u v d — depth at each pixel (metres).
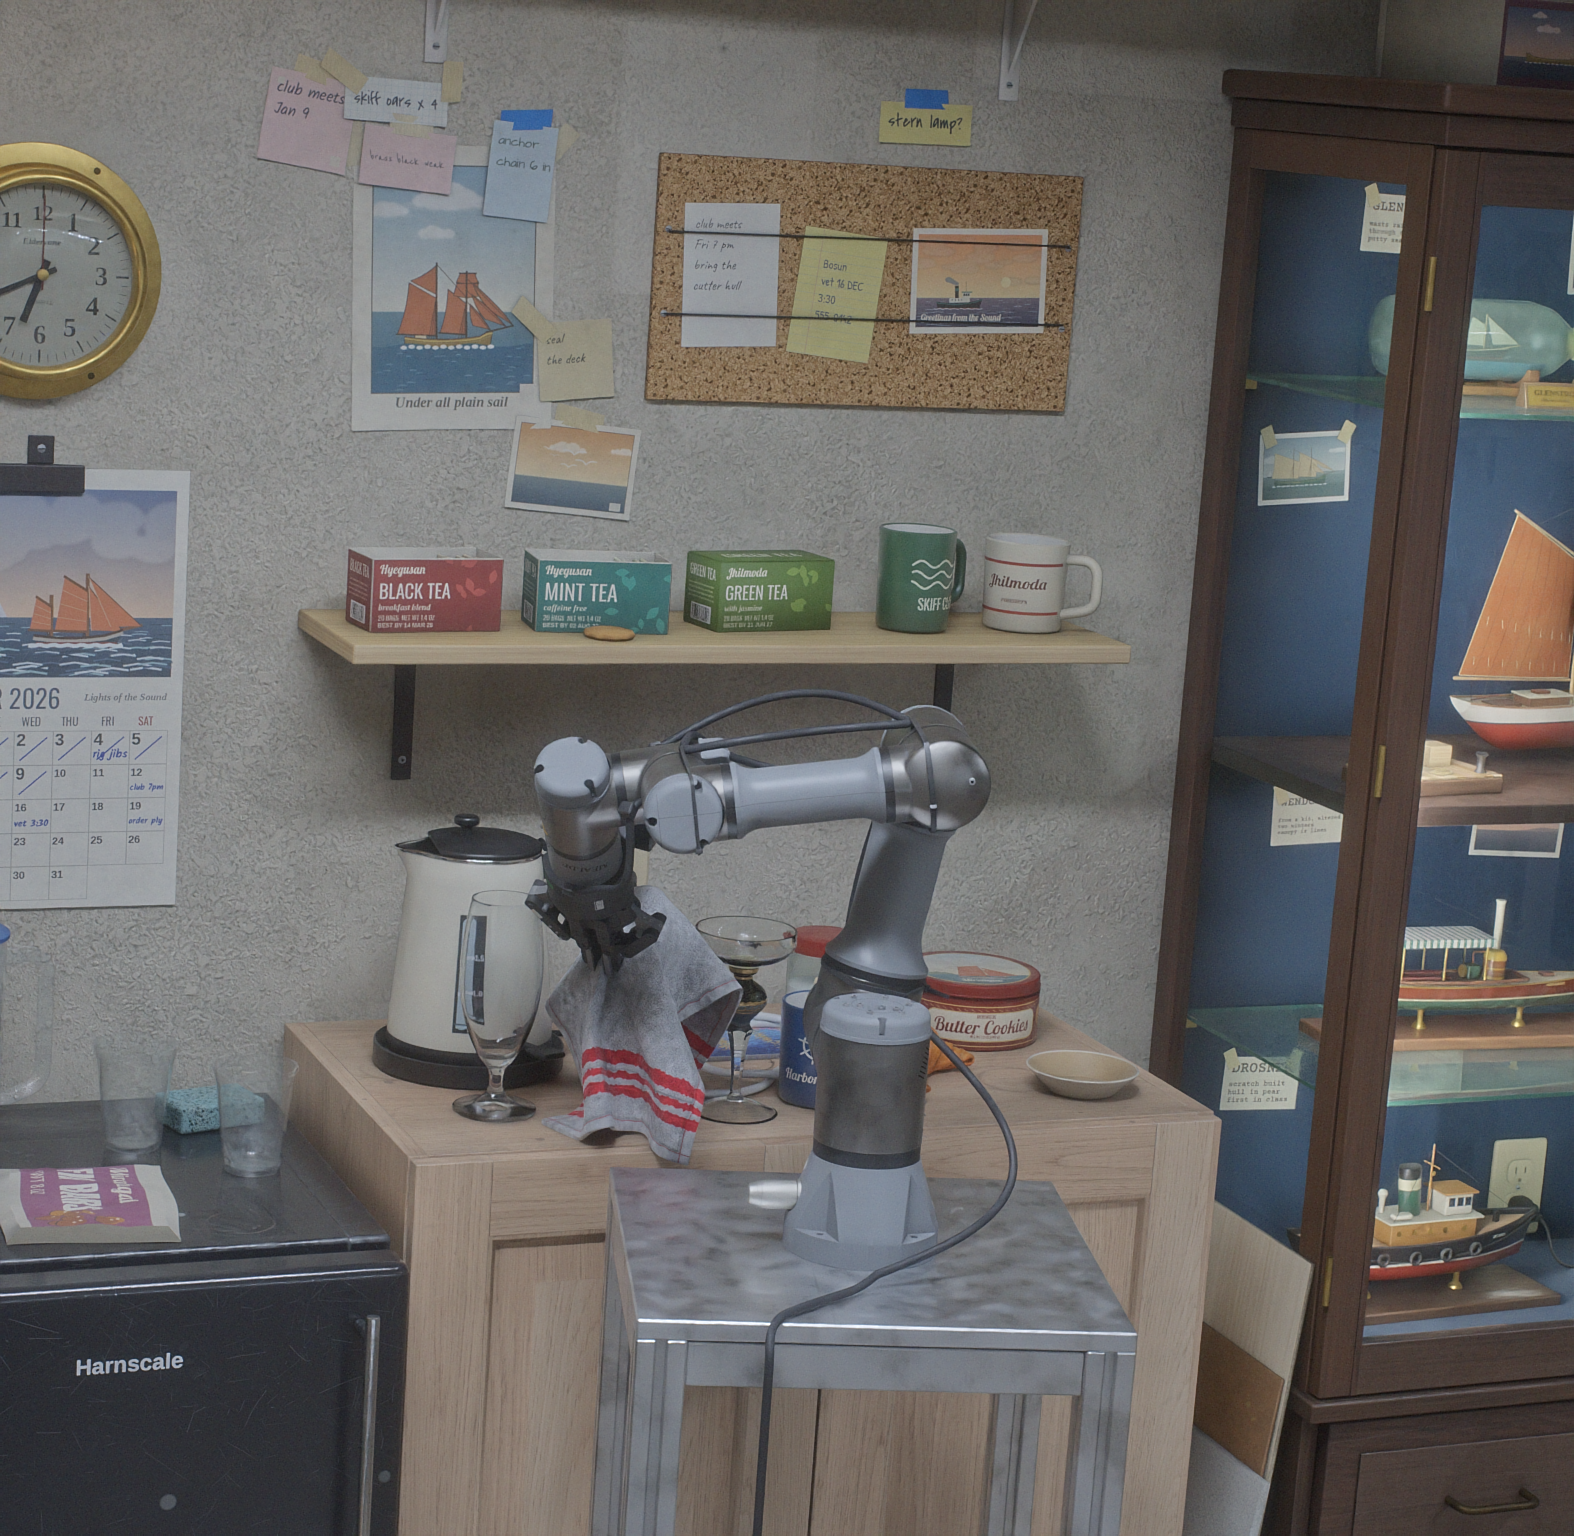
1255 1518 3.584
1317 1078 3.562
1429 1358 3.615
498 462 3.478
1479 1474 3.671
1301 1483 3.614
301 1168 3.251
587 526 3.527
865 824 3.713
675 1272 2.866
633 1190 3.064
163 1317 2.956
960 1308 2.828
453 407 3.447
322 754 3.472
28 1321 2.912
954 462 3.664
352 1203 3.164
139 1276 2.956
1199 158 3.698
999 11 3.579
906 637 3.512
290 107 3.326
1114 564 3.760
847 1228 2.898
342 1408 3.034
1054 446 3.704
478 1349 3.156
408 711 3.492
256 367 3.368
